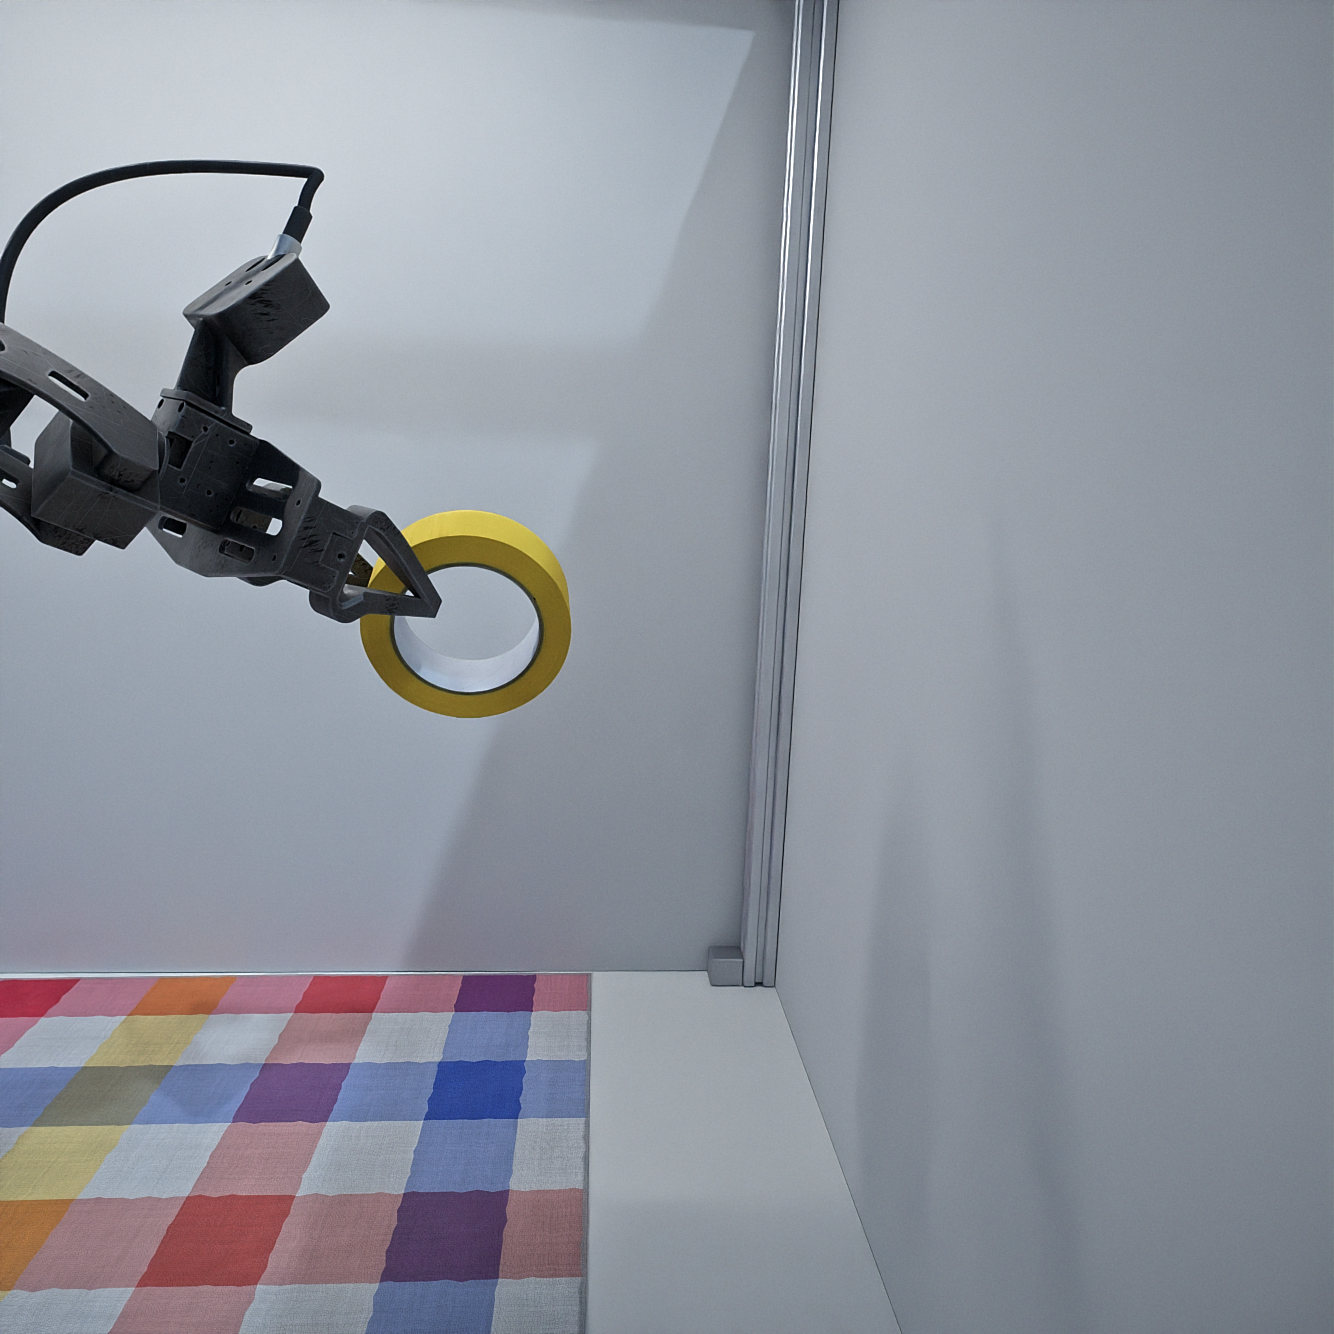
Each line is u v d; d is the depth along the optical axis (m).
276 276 0.388
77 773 0.796
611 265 0.755
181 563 0.419
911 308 0.526
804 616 0.770
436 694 0.511
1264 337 0.248
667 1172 0.614
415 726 0.811
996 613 0.407
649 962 0.868
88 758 0.794
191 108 0.711
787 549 0.784
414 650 0.516
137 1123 0.638
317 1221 0.560
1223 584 0.261
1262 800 0.244
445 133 0.728
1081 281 0.342
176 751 0.799
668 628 0.812
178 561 0.422
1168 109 0.292
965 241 0.451
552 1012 0.793
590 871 0.847
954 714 0.450
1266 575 0.245
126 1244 0.538
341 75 0.715
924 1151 0.475
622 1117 0.666
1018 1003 0.377
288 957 0.840
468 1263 0.534
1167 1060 0.281
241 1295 0.508
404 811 0.824
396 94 0.720
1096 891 0.322
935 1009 0.465
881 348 0.580
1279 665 0.239
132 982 0.814
